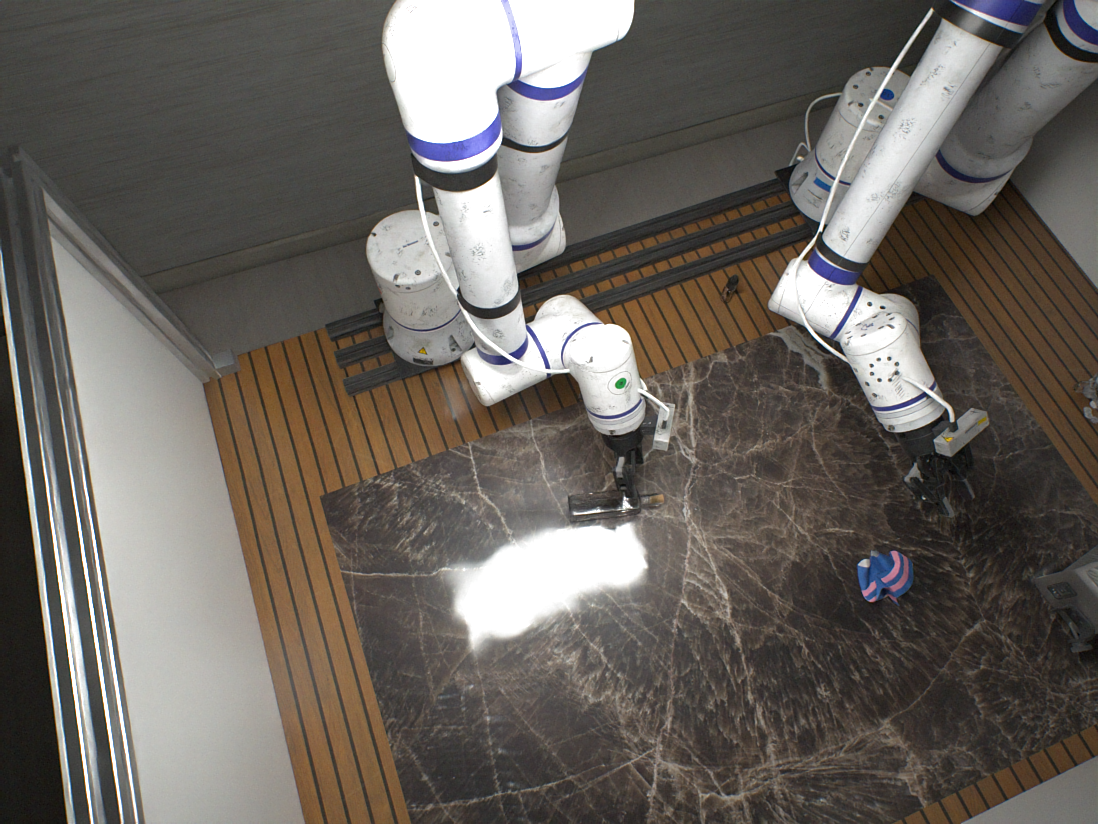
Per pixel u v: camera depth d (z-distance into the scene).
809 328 1.247
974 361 1.580
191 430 1.353
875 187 1.109
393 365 1.518
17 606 2.150
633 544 1.411
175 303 2.554
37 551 0.758
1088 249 1.647
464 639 1.337
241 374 1.537
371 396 1.523
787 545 1.416
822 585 1.387
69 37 1.719
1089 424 1.528
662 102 2.612
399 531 1.412
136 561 0.958
